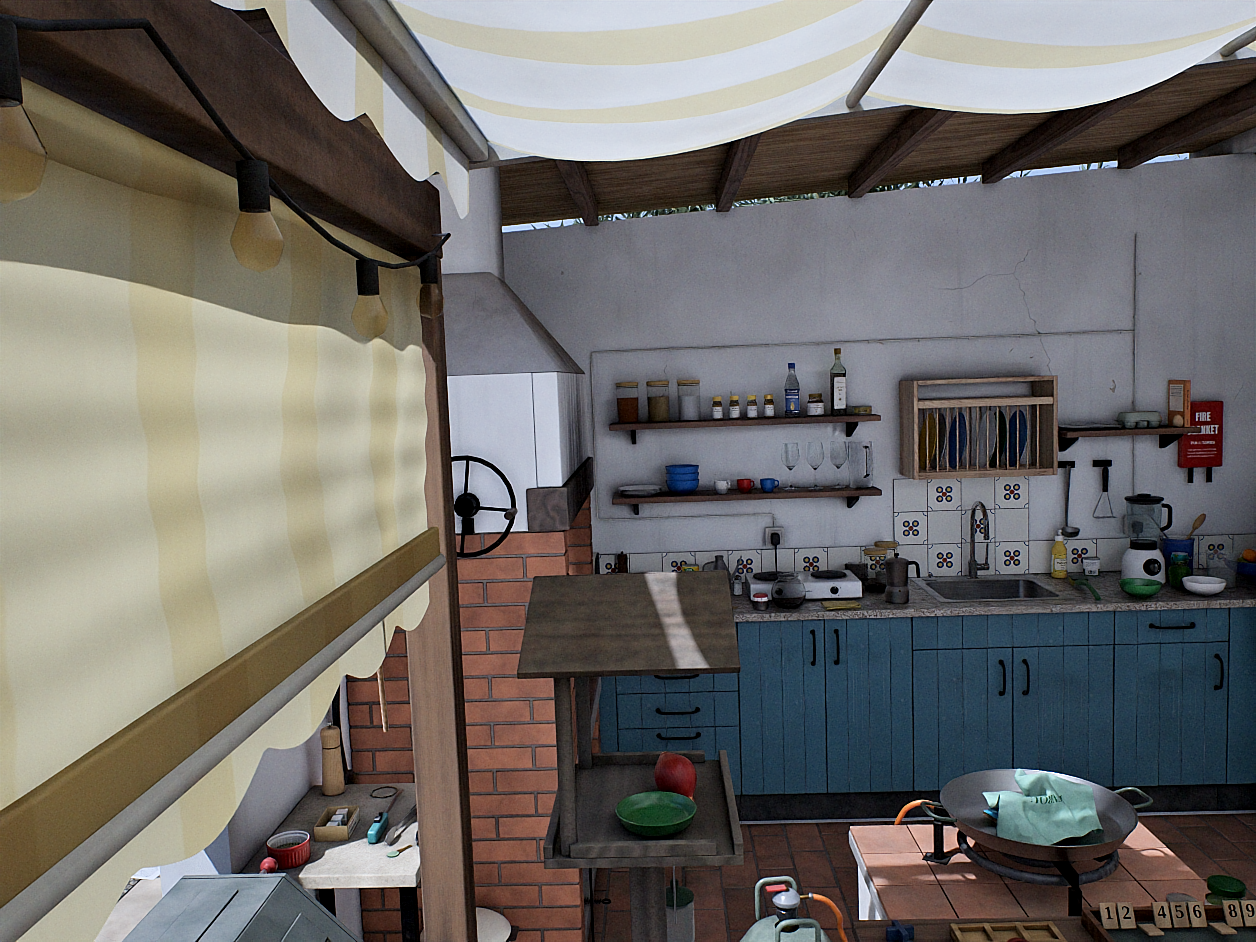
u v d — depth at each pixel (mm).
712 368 4509
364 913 2929
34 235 637
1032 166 4580
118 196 733
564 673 1438
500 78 1204
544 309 4509
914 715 4038
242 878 1835
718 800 1700
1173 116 3801
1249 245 4379
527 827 2887
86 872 621
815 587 4169
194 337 856
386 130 1140
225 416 924
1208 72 3190
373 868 2110
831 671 4032
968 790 2518
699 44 1076
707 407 4526
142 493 761
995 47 1325
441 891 1766
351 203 1229
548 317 4512
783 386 4506
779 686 4045
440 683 1730
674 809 1643
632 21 984
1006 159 4078
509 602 2826
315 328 1149
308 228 1103
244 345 952
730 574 4438
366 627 1218
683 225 4452
